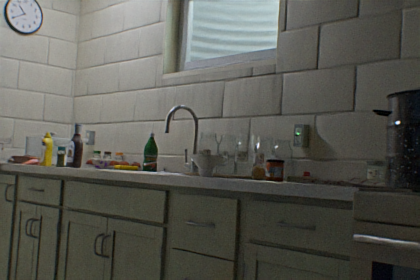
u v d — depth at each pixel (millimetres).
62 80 4206
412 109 1500
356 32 2465
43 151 3225
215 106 3091
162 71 3471
